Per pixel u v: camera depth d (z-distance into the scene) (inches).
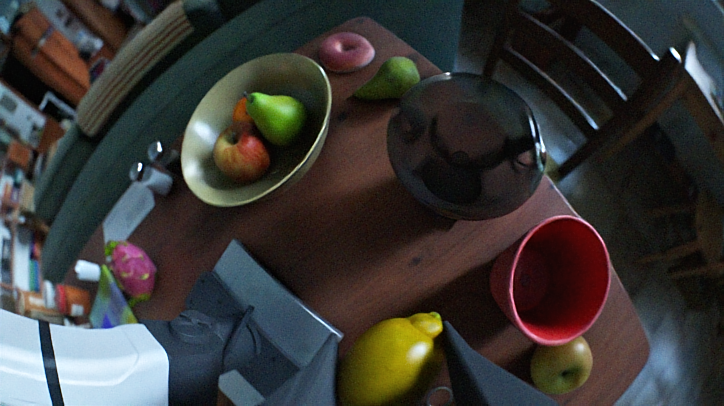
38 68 51.77
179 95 16.65
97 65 95.72
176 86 16.48
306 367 3.48
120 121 16.79
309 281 11.02
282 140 11.86
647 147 35.83
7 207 25.80
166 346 4.66
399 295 10.21
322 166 13.03
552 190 10.56
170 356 4.32
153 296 11.86
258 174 12.14
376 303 10.23
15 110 35.08
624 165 36.12
